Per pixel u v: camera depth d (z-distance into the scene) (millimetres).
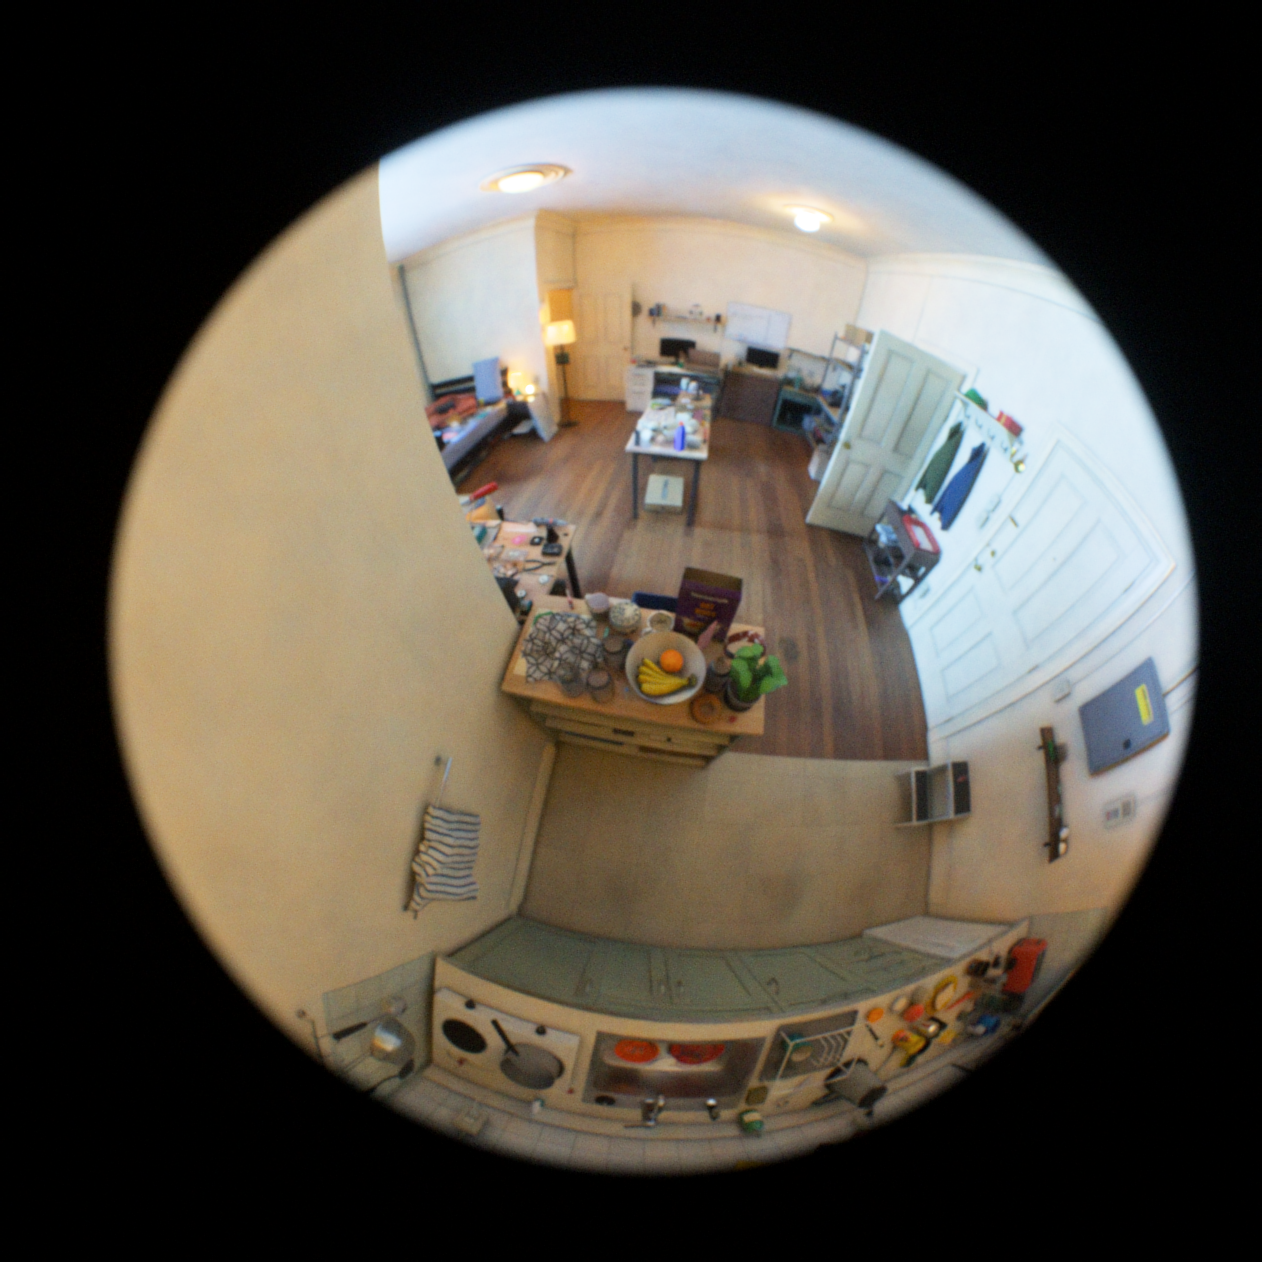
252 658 227
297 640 316
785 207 1035
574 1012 500
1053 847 455
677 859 1516
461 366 3164
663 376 3764
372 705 506
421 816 650
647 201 1354
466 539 774
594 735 1494
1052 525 822
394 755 570
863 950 917
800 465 3675
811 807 1656
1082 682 614
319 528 329
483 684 981
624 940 1246
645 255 2519
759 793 1715
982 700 1378
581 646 1123
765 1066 341
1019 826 781
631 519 2892
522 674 1095
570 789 1706
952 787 1273
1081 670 630
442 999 407
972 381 1178
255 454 165
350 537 402
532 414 3392
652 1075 393
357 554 428
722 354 3799
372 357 290
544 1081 255
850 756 1816
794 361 3616
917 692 2051
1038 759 814
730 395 4035
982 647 1453
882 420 1895
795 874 1442
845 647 2252
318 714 362
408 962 425
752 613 2383
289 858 225
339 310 167
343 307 170
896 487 2381
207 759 121
